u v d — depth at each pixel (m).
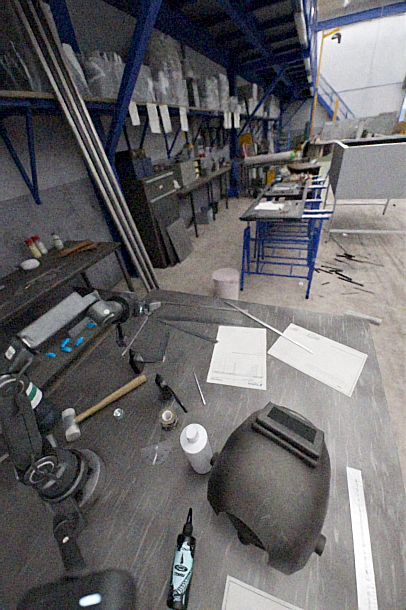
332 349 0.819
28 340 0.367
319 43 13.103
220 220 5.168
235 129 6.573
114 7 2.507
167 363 0.874
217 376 0.794
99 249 2.102
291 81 10.095
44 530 0.511
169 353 0.914
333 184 3.349
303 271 2.937
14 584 0.441
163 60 2.664
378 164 2.687
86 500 0.515
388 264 2.805
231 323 1.005
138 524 0.502
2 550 0.488
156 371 0.850
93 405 0.768
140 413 0.723
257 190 6.135
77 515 0.461
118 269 3.335
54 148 2.215
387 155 2.602
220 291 2.502
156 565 0.445
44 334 0.381
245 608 0.385
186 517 0.502
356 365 0.752
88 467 0.570
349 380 0.713
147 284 2.576
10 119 1.835
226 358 0.854
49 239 2.329
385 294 2.355
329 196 5.636
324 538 0.367
